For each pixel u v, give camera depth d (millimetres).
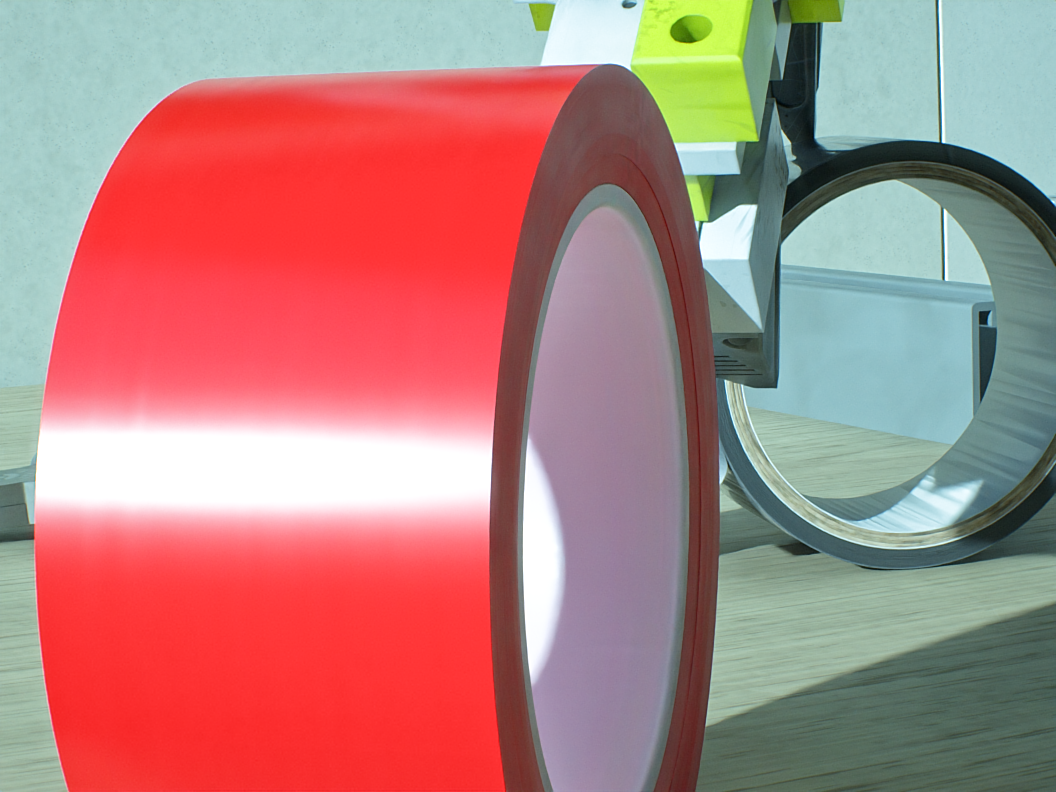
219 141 296
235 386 275
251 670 273
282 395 273
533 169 281
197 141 297
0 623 545
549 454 359
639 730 344
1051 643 494
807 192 558
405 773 272
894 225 1169
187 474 274
